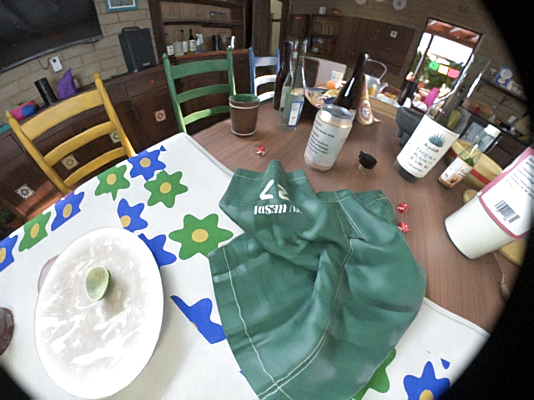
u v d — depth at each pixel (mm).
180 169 287
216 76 1646
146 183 258
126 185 250
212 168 293
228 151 337
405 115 318
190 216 221
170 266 168
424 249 148
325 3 1938
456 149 256
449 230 150
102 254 161
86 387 51
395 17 1330
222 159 318
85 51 883
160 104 1363
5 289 88
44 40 567
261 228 181
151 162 289
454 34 1501
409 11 1127
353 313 110
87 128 947
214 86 811
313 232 163
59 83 702
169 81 648
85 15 686
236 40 1776
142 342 94
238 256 177
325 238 153
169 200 240
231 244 189
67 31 659
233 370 91
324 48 2511
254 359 93
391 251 109
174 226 209
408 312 82
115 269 152
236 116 337
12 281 100
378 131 433
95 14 735
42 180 785
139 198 238
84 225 191
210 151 339
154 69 1120
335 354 80
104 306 118
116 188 243
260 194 211
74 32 702
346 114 218
